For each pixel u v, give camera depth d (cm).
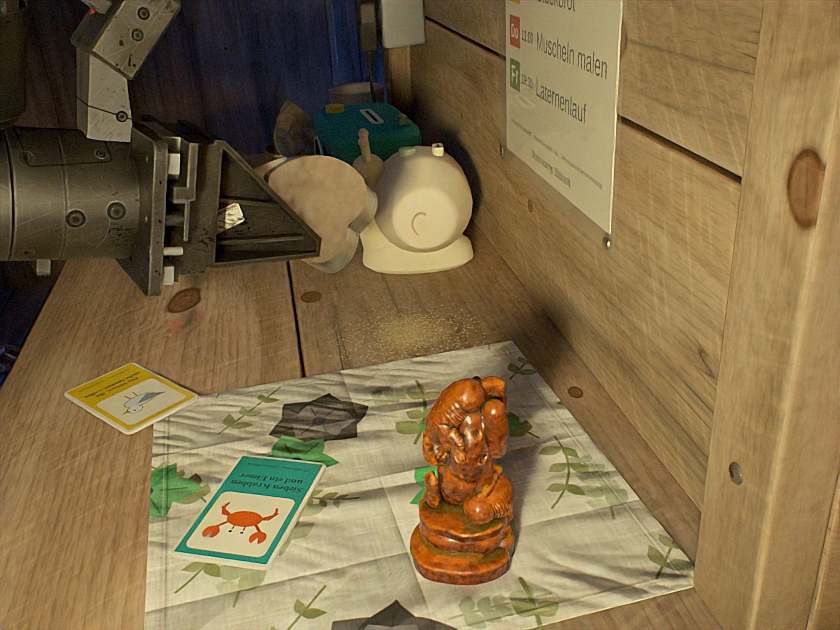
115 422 52.1
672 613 36.3
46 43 233.6
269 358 59.4
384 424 50.7
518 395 52.9
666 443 44.8
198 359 59.9
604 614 36.5
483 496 37.0
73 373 59.0
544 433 48.9
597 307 52.3
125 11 36.2
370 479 45.9
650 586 37.6
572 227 54.9
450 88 85.1
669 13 38.3
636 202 44.5
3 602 39.1
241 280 72.6
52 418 53.7
